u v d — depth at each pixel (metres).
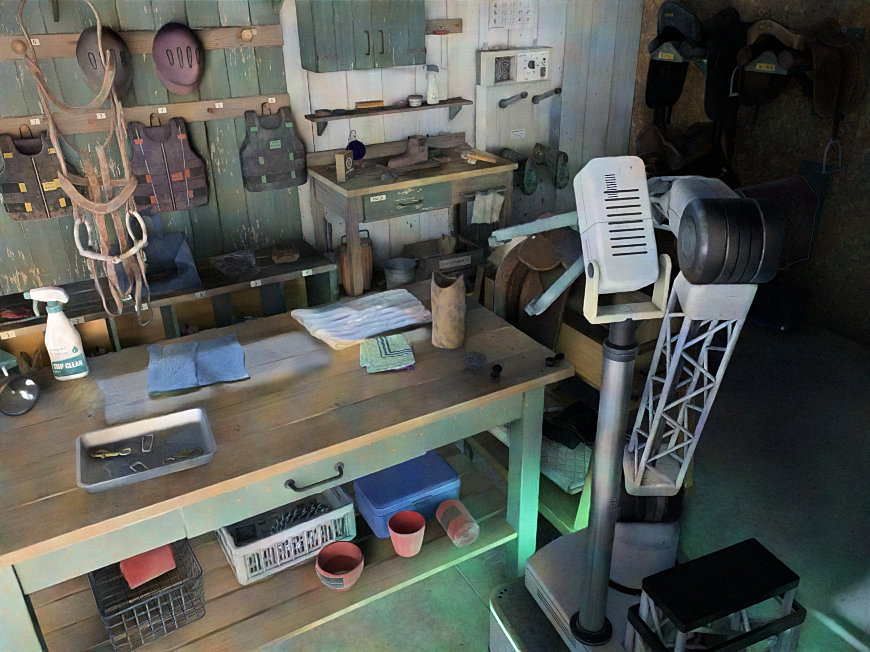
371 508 2.147
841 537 2.492
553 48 4.258
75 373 1.935
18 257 3.251
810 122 3.708
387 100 3.861
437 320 2.035
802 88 3.704
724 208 1.039
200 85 3.355
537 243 2.364
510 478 2.160
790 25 3.684
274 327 2.206
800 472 2.808
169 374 1.939
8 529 1.425
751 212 1.031
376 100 3.743
